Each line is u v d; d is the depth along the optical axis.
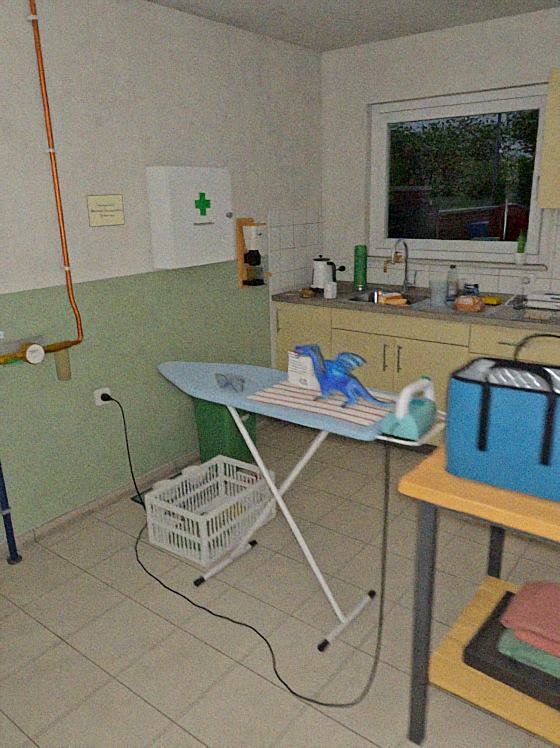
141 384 3.190
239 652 2.111
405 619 2.253
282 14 3.094
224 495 3.171
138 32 2.822
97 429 3.009
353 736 1.775
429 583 1.572
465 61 3.421
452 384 1.449
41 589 2.477
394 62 3.672
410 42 3.583
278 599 2.381
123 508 3.105
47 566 2.631
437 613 2.281
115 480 3.156
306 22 3.250
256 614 2.300
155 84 2.947
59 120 2.582
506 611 1.741
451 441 1.486
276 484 3.321
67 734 1.805
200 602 2.375
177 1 2.845
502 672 1.667
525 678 1.629
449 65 3.480
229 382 2.244
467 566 2.560
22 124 2.458
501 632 1.811
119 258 2.947
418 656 1.655
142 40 2.847
